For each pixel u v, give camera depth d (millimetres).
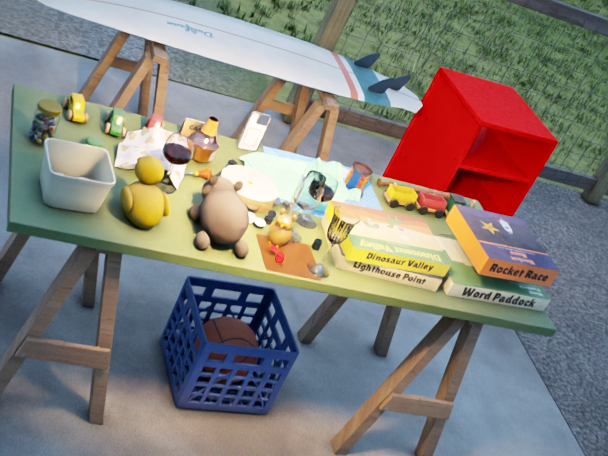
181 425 3366
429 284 3195
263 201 3147
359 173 3515
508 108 5011
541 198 6248
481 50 8244
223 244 2890
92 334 3556
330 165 3609
